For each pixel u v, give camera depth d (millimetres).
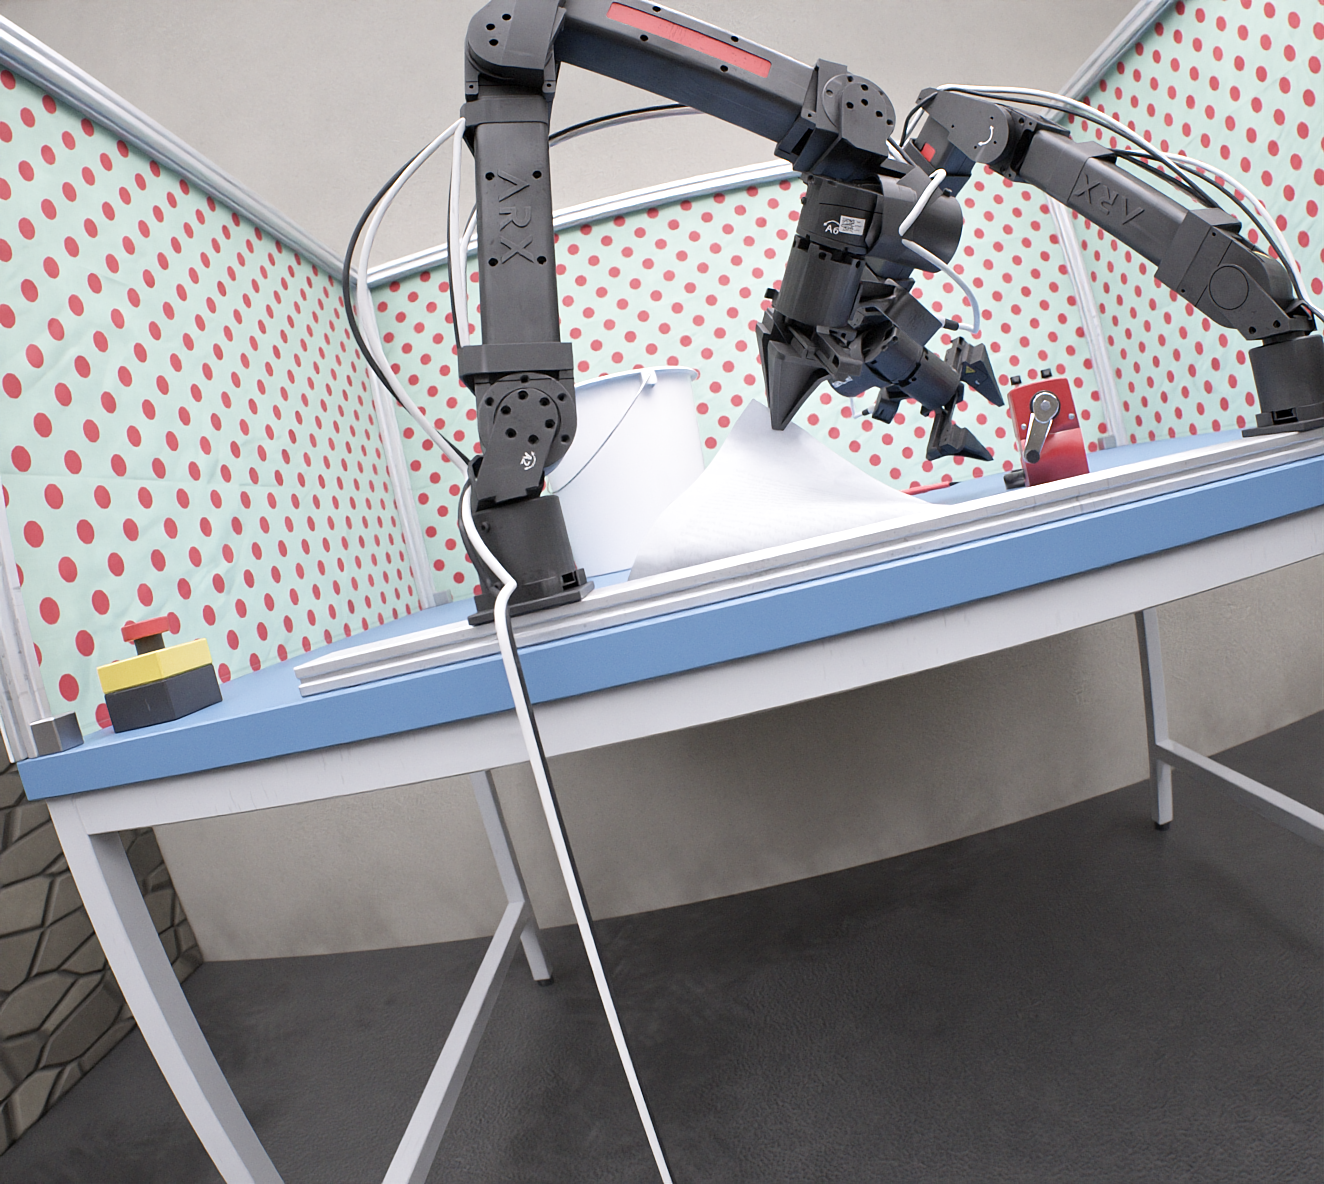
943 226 488
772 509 515
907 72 1537
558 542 453
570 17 436
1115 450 1229
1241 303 420
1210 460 412
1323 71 583
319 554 1082
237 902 1835
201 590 771
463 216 1630
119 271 688
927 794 1703
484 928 1796
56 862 1441
